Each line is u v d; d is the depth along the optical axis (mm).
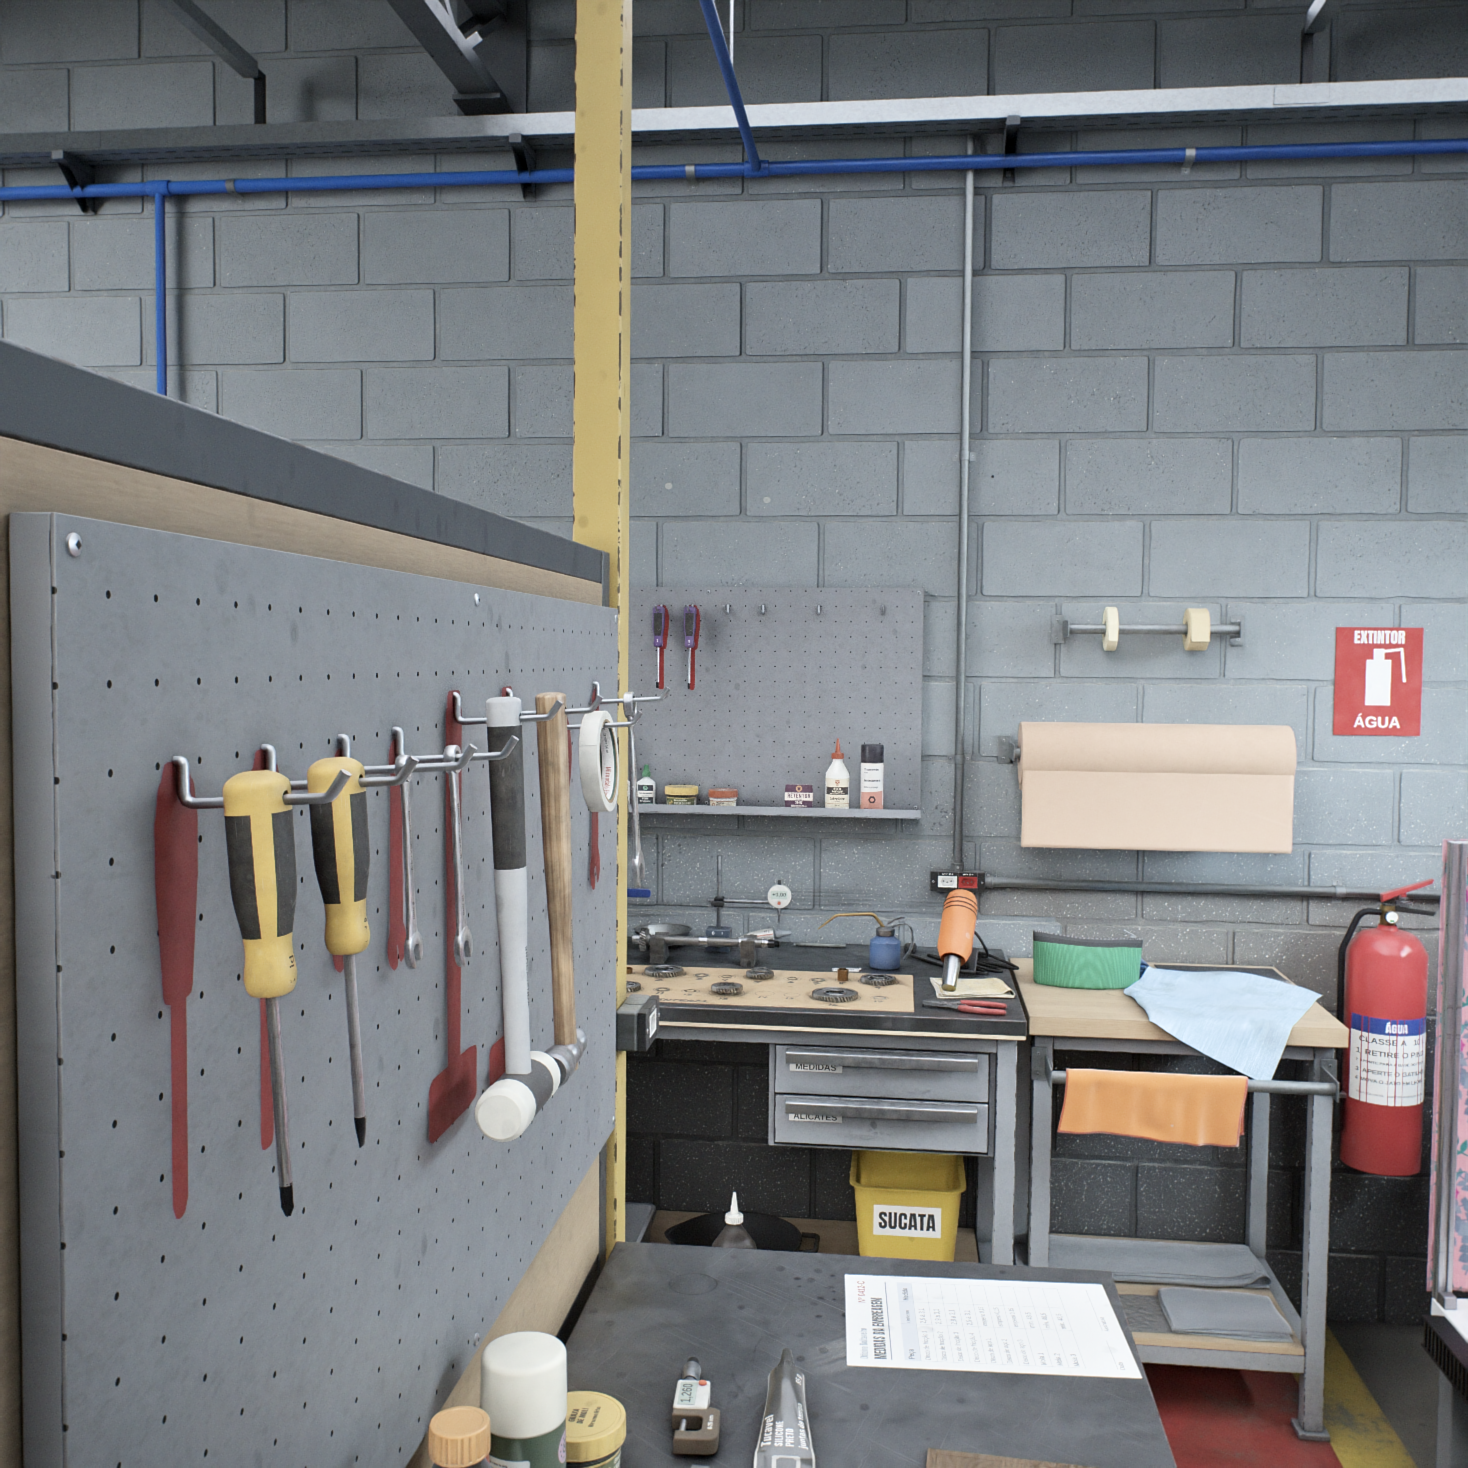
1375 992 3214
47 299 3731
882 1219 3114
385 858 915
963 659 3454
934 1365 1431
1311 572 3377
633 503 3565
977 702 3488
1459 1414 1914
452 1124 1061
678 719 3557
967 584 3474
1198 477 3396
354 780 724
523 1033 1042
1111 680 3446
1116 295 3399
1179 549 3409
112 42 3676
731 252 3506
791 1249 3300
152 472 669
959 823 3472
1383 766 3378
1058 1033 2911
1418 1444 2905
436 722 1010
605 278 1703
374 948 898
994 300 3434
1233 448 3385
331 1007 831
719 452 3533
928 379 3462
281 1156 647
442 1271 1043
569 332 3566
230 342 3675
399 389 3626
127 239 3696
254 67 3468
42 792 560
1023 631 3462
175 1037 651
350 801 722
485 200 3576
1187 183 3370
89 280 3714
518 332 3582
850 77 3451
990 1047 2853
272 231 3648
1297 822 3405
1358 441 3347
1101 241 3397
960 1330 1507
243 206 3654
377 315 3624
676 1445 1263
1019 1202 3462
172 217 3681
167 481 679
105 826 592
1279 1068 3437
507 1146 1212
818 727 3515
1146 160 3329
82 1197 580
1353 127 3316
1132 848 3280
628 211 1737
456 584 1051
